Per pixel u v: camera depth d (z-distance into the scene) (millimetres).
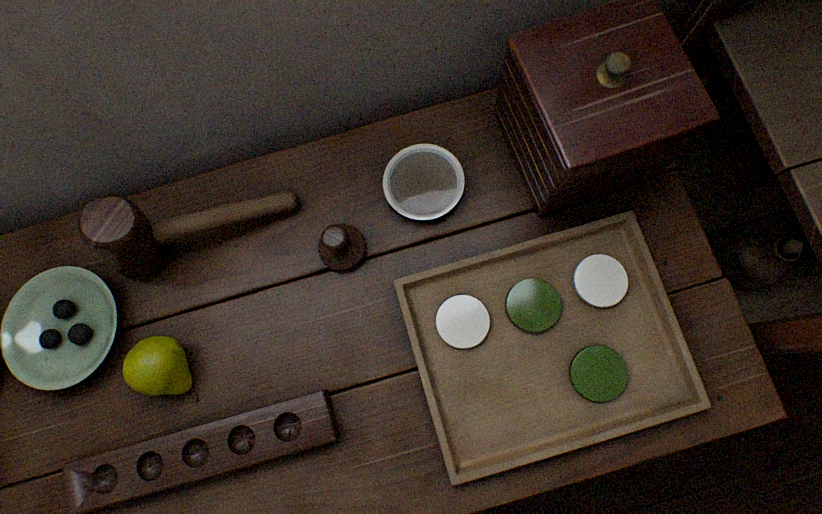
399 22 598
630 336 585
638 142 480
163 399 609
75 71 525
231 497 579
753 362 580
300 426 579
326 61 629
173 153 726
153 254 590
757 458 1283
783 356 1334
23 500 591
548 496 1292
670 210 625
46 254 659
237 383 608
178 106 629
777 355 1336
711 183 917
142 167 737
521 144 593
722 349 585
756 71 573
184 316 630
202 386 610
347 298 623
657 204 627
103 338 615
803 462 1274
